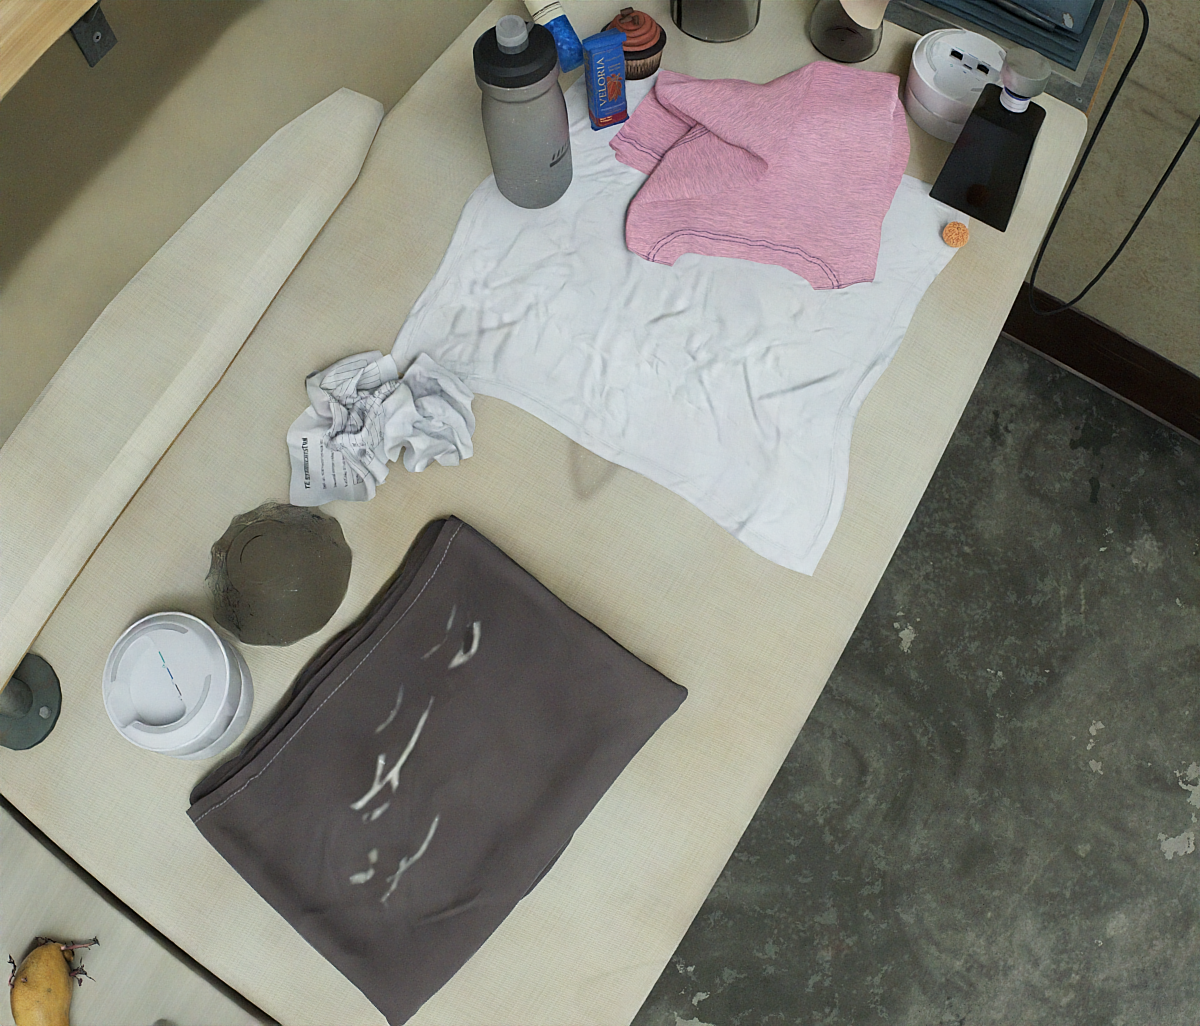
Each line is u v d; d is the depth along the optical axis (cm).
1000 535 174.4
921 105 95.4
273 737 75.3
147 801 77.0
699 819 75.4
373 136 84.4
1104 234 153.2
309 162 80.6
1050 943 149.1
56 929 73.1
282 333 91.9
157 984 71.6
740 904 154.5
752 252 92.8
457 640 77.6
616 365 89.1
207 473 87.2
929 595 171.1
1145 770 158.2
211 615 82.5
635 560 82.9
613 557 83.1
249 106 84.9
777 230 92.9
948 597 170.9
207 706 73.1
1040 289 173.1
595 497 85.0
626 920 72.9
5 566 68.9
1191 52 114.9
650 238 93.1
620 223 94.6
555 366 89.4
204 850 75.5
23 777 77.8
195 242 78.3
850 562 82.1
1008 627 168.5
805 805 159.6
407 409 81.9
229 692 74.5
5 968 71.8
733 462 85.5
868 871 155.3
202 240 78.3
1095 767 159.0
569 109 99.9
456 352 90.1
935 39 93.7
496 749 74.2
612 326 90.5
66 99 66.0
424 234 95.1
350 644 77.8
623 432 86.9
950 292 90.9
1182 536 172.7
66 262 74.6
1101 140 137.8
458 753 74.4
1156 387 174.7
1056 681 164.7
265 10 79.9
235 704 75.9
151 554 84.6
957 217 93.8
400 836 72.3
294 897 70.8
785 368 88.4
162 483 87.0
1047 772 159.3
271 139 82.2
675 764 77.0
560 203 95.7
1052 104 99.1
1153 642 166.1
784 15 104.2
